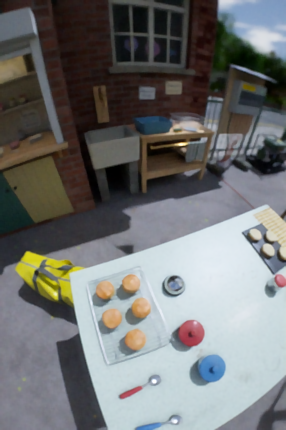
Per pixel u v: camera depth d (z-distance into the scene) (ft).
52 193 5.028
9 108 3.850
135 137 4.773
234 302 1.648
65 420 1.991
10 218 4.985
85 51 3.517
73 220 5.986
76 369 2.838
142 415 0.945
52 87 2.859
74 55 3.507
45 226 5.827
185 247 2.208
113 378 1.196
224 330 1.451
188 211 6.124
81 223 5.871
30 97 3.919
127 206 6.390
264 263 1.946
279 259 1.929
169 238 5.320
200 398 1.015
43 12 1.529
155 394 1.083
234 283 1.807
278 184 7.509
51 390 2.431
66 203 5.555
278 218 2.507
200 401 0.994
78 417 2.075
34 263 3.577
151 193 6.888
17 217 5.091
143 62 4.474
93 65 3.957
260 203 6.400
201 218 5.867
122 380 1.184
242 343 1.325
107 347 1.408
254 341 1.313
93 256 4.942
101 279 1.934
